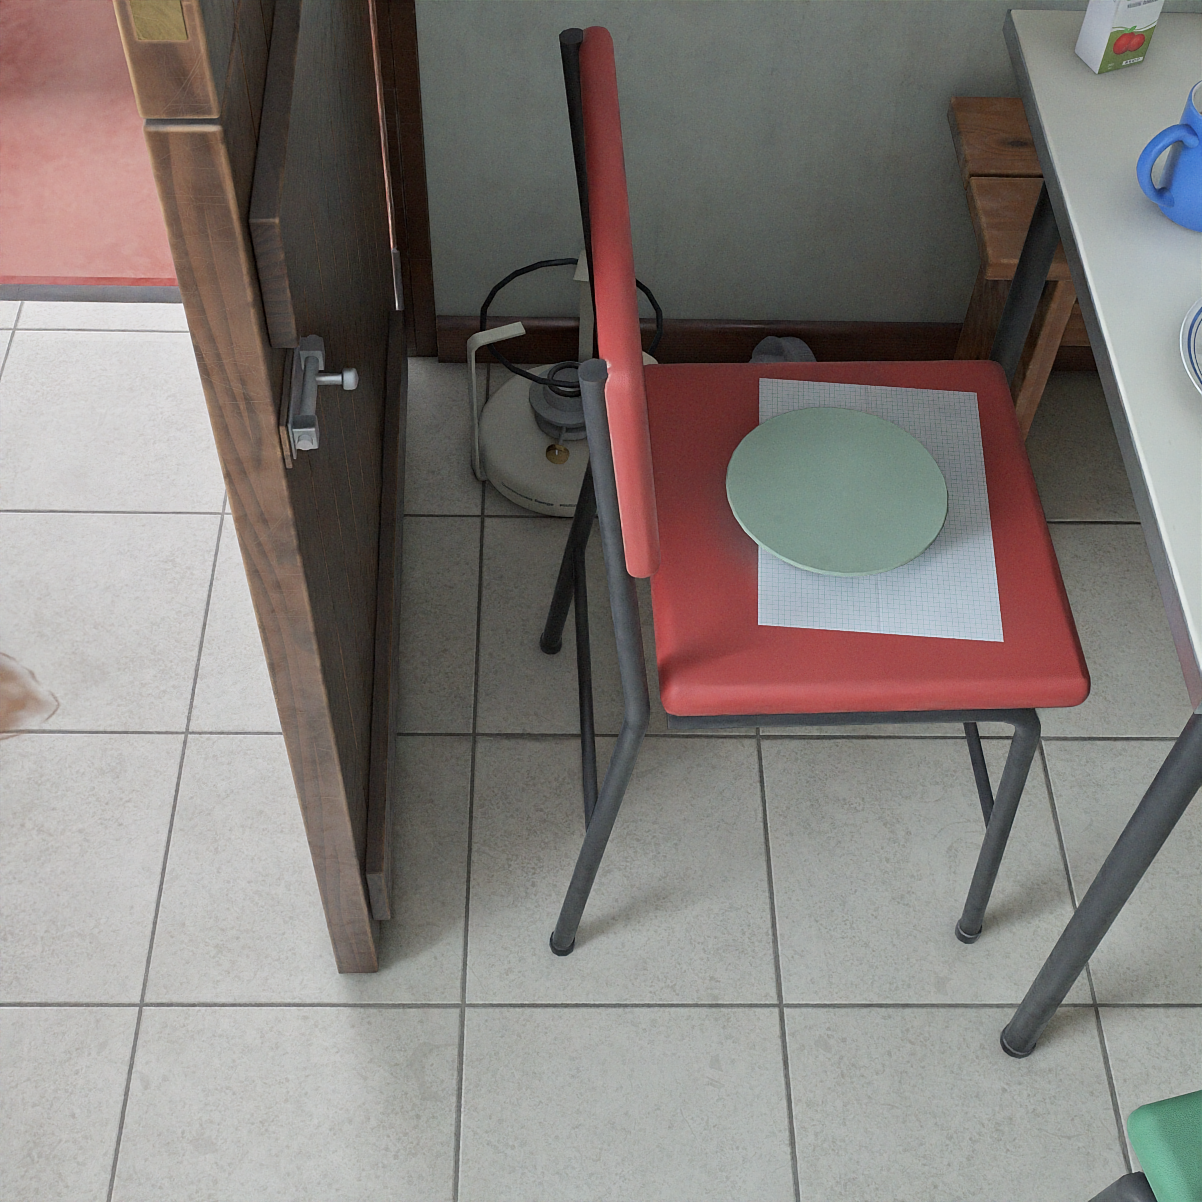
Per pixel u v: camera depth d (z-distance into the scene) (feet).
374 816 5.189
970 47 6.096
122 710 6.138
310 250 3.975
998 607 4.597
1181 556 3.560
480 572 6.593
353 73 5.227
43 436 6.968
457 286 7.012
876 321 7.208
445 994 5.490
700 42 6.064
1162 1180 3.656
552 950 5.578
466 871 5.773
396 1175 5.120
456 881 5.748
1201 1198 3.609
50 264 7.626
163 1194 5.062
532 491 6.663
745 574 4.642
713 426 4.990
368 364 5.579
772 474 4.740
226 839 5.820
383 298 6.325
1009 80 6.215
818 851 5.866
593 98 3.992
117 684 6.208
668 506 4.788
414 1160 5.150
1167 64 4.676
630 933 5.647
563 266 6.929
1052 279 5.693
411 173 6.512
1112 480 7.006
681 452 4.920
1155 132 4.480
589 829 4.984
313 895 5.698
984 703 4.468
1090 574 6.686
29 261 7.634
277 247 3.051
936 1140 5.241
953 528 4.769
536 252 6.865
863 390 5.103
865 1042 5.434
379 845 5.126
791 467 4.762
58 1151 5.132
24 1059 5.309
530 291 7.040
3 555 6.569
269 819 5.875
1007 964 5.621
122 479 6.834
